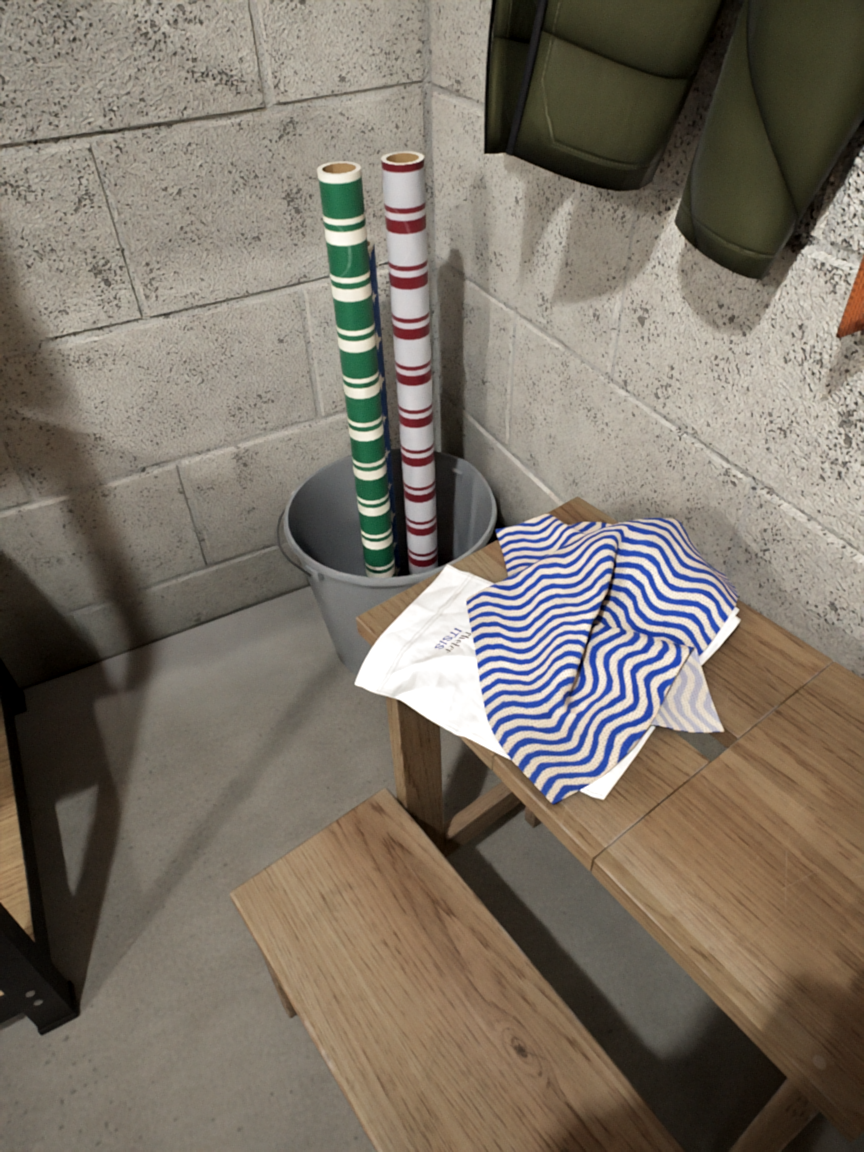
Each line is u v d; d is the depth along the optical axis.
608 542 0.599
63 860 1.015
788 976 0.422
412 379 0.923
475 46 0.860
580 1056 0.616
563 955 0.908
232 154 0.913
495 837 1.015
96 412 1.018
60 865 1.010
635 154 0.575
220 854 1.012
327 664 1.237
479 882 0.973
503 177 0.891
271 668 1.236
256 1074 0.833
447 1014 0.639
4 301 0.896
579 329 0.857
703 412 0.728
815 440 0.628
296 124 0.926
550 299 0.887
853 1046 0.398
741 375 0.673
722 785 0.505
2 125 0.804
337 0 0.874
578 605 0.580
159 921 0.953
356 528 1.258
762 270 0.555
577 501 0.723
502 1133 0.582
